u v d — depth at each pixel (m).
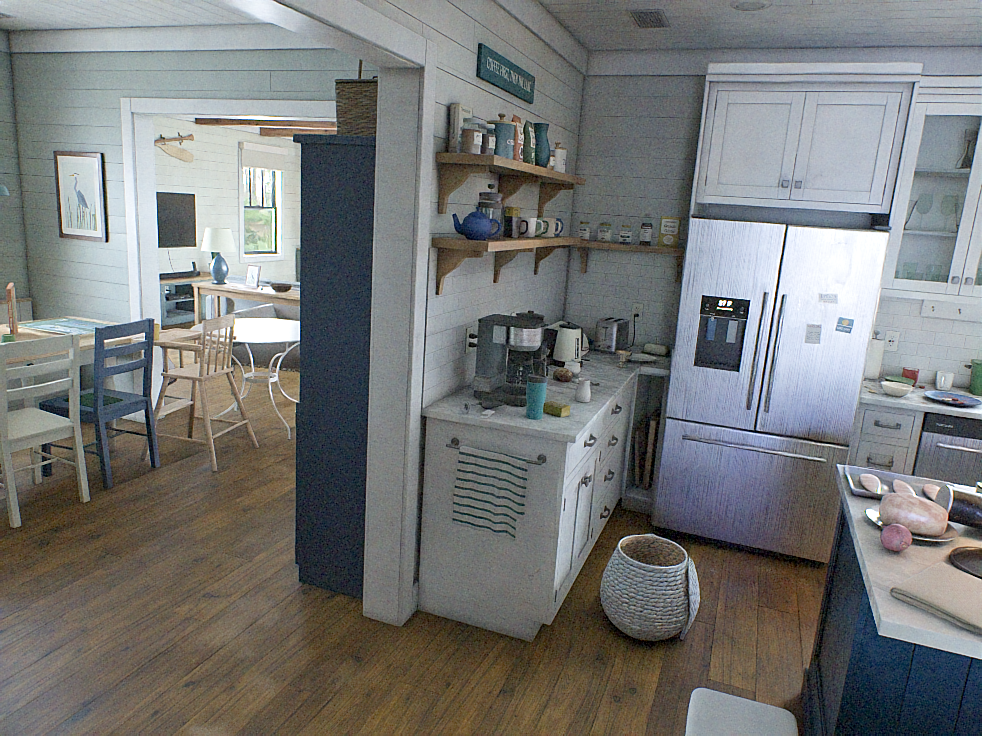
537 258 3.997
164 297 8.779
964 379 3.993
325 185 2.808
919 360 4.057
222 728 2.327
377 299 2.698
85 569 3.220
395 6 2.270
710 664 2.841
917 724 1.952
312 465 3.089
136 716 2.354
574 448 2.816
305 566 3.209
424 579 3.040
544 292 4.270
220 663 2.645
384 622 2.973
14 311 4.330
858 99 3.389
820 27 3.547
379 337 2.725
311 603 3.075
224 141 9.981
